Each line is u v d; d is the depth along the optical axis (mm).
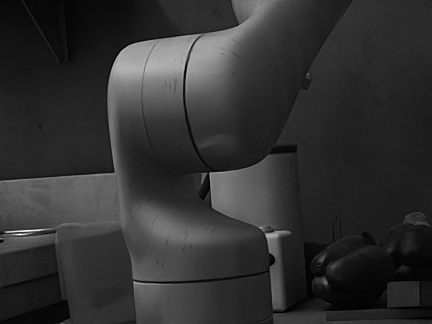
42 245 1428
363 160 1621
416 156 1598
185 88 728
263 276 758
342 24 1624
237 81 722
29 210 1772
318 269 1233
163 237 739
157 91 736
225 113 718
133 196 749
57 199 1756
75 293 1534
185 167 758
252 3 846
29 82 1782
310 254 1392
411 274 1335
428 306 1122
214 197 1338
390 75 1605
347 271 1214
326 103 1635
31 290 1420
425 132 1592
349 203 1630
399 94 1602
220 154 736
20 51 1785
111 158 1743
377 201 1617
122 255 1652
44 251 1427
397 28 1600
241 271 741
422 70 1591
